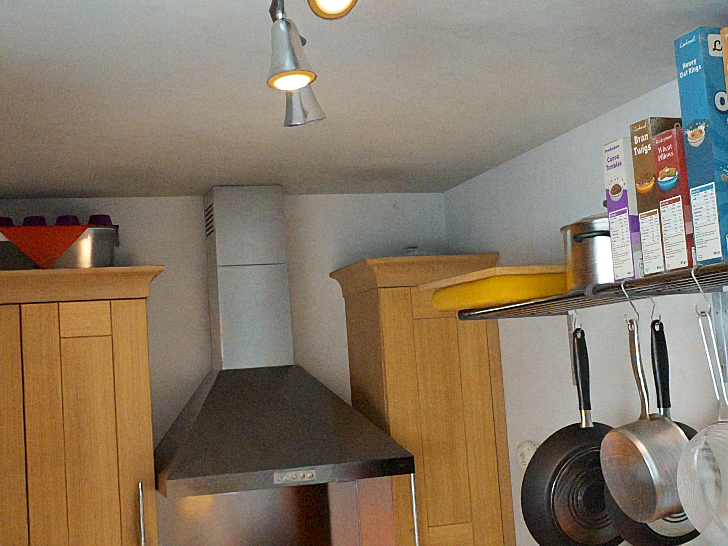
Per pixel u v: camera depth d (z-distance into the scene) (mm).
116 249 2862
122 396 2512
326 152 2487
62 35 1544
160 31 1557
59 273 2466
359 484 2973
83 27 1516
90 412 2487
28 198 2804
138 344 2538
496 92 2044
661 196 1680
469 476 2762
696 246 1595
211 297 2865
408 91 1991
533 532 2039
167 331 2880
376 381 2793
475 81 1954
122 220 2876
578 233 1908
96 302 2518
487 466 2780
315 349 3002
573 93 2094
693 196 1598
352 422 2614
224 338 2756
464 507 2748
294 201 3033
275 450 2483
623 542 2282
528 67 1885
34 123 2033
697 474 1629
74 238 2565
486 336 2822
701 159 1576
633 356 1729
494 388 2816
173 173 2607
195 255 2927
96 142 2225
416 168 2765
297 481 2437
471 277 2159
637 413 2210
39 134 2122
